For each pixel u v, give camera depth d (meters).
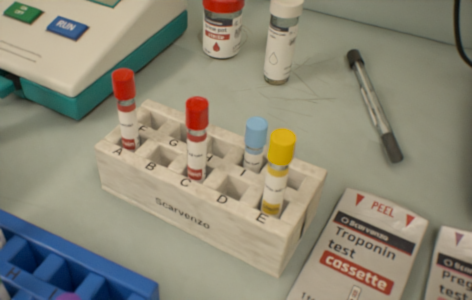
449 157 0.432
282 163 0.293
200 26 0.599
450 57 0.545
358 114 0.476
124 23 0.476
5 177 0.419
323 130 0.459
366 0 0.579
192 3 0.641
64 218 0.386
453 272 0.339
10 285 0.291
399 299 0.324
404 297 0.335
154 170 0.354
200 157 0.337
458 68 0.530
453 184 0.409
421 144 0.444
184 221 0.367
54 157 0.436
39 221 0.384
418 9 0.556
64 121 0.472
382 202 0.376
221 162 0.359
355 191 0.384
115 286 0.294
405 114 0.475
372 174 0.418
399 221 0.366
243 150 0.369
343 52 0.555
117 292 0.299
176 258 0.359
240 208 0.328
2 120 0.473
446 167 0.423
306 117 0.473
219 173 0.352
